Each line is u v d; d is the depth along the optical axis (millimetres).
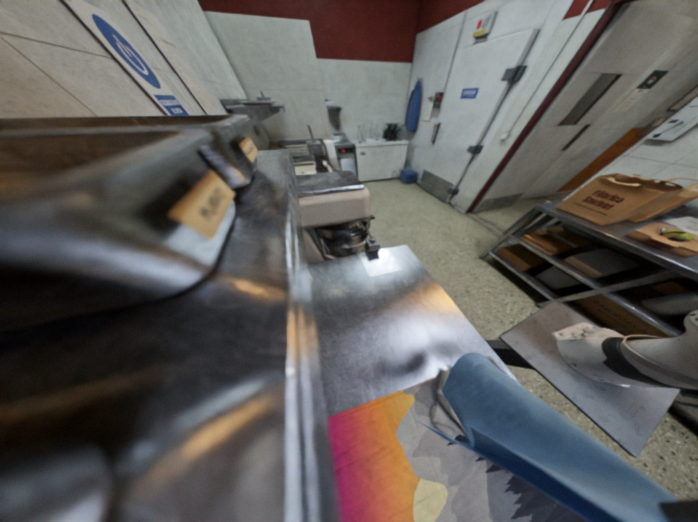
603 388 421
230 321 72
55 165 96
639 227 971
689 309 827
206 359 61
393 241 2131
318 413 65
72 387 55
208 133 93
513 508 314
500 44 1506
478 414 217
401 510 313
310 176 749
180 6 761
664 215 1070
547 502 319
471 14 1694
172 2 697
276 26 1177
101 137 92
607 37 1130
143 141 98
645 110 2026
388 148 3114
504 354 705
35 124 161
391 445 372
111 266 51
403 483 335
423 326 567
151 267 60
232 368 59
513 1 1393
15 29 224
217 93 824
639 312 929
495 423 192
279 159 263
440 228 2343
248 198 160
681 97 2008
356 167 3359
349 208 734
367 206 759
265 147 1438
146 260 58
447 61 2091
